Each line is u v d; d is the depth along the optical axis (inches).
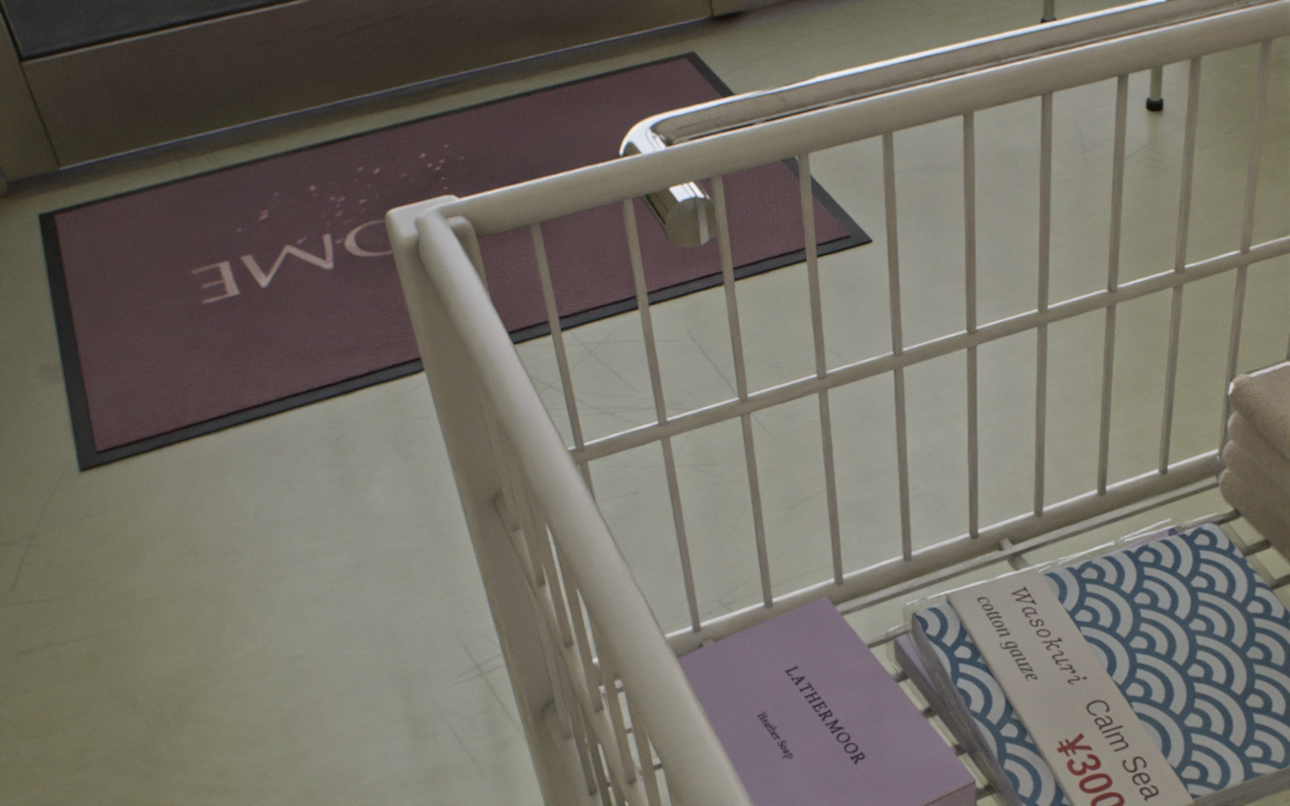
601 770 19.70
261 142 87.06
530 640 21.94
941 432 66.19
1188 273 23.61
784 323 72.36
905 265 75.58
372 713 55.64
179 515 63.86
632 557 61.16
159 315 74.31
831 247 76.73
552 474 14.60
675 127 21.51
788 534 61.85
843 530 61.92
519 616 21.62
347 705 55.95
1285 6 21.50
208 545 62.45
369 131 87.22
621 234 78.08
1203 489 25.79
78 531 63.34
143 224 80.60
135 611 59.81
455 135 86.29
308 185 82.86
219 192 82.71
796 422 66.99
